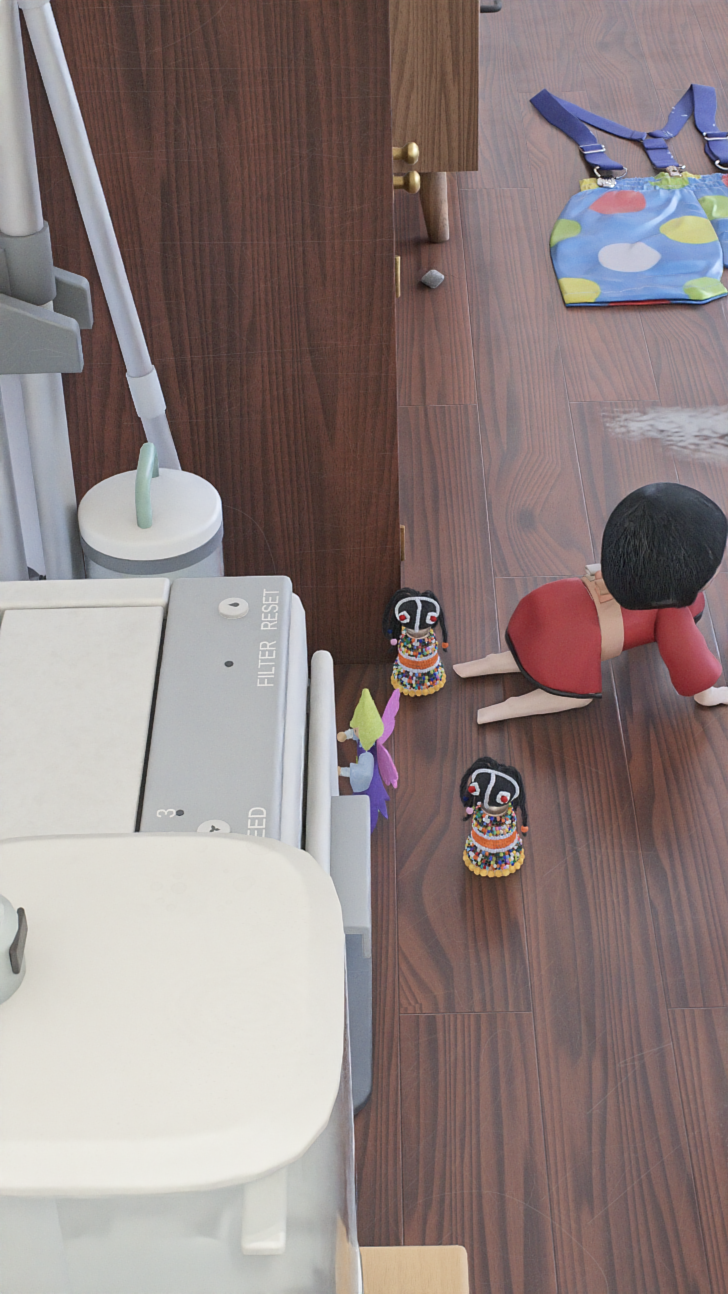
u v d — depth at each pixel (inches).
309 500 70.15
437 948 62.71
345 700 72.70
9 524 50.62
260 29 60.33
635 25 126.14
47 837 29.36
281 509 70.36
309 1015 26.33
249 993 26.57
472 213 104.79
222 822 37.57
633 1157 56.04
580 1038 59.60
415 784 68.92
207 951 27.14
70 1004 26.41
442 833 66.92
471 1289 52.75
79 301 48.27
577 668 70.24
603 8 128.73
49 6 53.99
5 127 44.36
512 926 63.38
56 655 42.12
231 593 43.66
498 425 87.67
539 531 81.01
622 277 97.79
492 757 69.94
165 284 65.29
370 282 65.26
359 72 61.12
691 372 90.91
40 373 47.03
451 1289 35.99
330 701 44.36
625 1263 53.25
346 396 67.73
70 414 68.13
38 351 46.67
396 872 65.49
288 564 71.72
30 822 37.96
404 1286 36.07
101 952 27.15
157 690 41.75
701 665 70.32
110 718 40.39
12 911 26.55
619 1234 54.00
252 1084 25.37
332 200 63.58
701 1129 56.75
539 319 95.31
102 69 61.05
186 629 42.65
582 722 71.32
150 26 60.27
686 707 71.83
